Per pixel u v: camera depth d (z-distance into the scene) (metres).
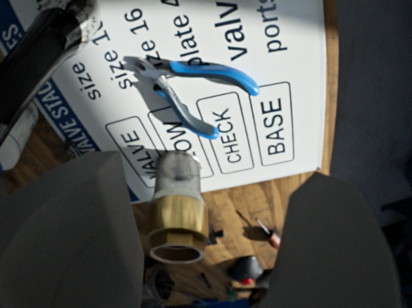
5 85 0.098
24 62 0.111
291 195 0.066
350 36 1.057
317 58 0.240
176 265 0.635
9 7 0.164
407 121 1.472
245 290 0.869
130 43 0.220
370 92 1.305
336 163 1.760
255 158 0.348
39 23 0.128
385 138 1.590
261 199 0.426
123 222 0.099
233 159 0.347
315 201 0.064
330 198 0.066
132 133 0.303
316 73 0.254
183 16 0.206
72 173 0.074
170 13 0.203
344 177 1.892
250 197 0.419
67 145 0.291
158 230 0.260
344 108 1.394
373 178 1.936
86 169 0.077
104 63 0.232
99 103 0.267
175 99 0.259
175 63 0.234
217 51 0.234
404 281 2.253
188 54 0.235
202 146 0.326
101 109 0.274
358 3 0.923
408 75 1.200
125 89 0.258
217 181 0.380
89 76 0.241
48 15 0.133
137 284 0.109
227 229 0.497
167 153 0.328
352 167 1.806
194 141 0.319
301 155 0.348
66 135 0.297
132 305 0.103
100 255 0.080
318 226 0.053
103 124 0.290
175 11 0.202
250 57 0.240
